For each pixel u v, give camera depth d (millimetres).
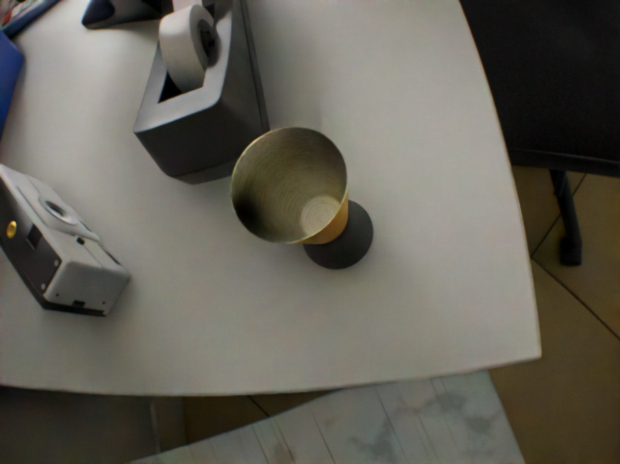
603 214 863
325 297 250
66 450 653
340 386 238
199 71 247
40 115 350
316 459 360
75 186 317
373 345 238
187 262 277
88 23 350
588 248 861
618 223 848
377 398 358
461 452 330
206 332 264
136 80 322
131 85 322
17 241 242
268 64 291
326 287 251
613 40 477
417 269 239
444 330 229
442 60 259
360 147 262
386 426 351
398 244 245
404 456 342
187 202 285
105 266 260
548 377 833
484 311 225
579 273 857
